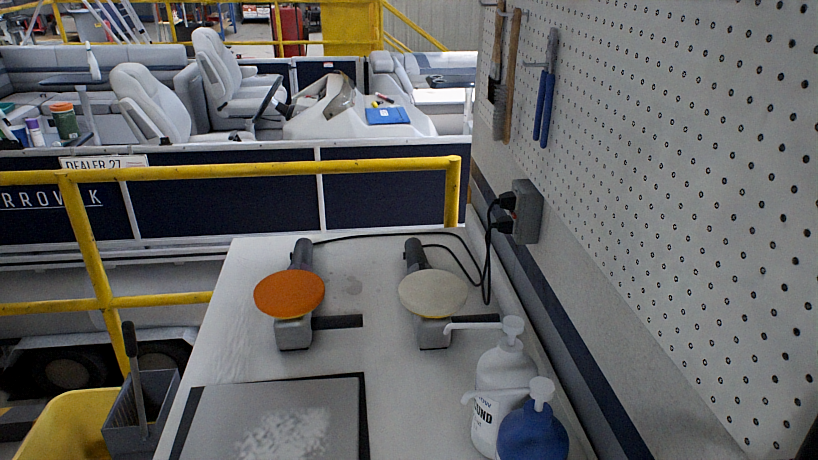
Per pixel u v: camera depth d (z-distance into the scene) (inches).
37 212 121.31
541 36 37.24
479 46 58.07
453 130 199.99
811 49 15.66
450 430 38.02
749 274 18.58
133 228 125.32
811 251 16.00
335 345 45.86
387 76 181.51
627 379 29.17
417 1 491.72
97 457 73.65
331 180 126.17
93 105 179.22
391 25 499.00
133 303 71.22
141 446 60.57
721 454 21.75
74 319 134.60
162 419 61.31
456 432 37.87
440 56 204.12
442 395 40.94
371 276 55.32
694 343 21.83
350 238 62.31
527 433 28.42
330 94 126.36
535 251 43.15
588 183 30.94
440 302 41.94
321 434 36.61
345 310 50.20
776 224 17.28
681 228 22.32
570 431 34.77
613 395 30.90
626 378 29.28
